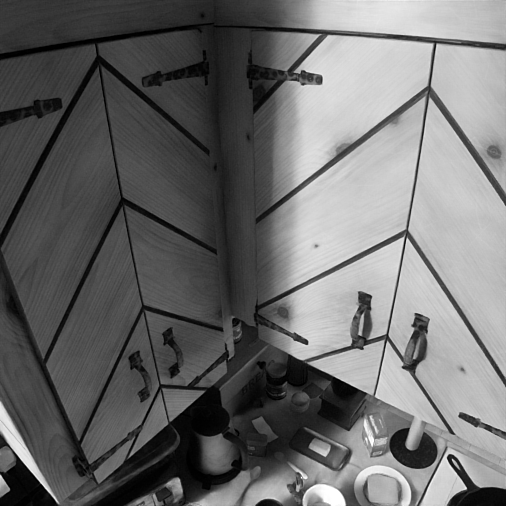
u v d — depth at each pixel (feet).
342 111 2.131
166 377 3.042
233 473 4.210
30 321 2.045
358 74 1.993
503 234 1.885
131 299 2.545
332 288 2.684
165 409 3.170
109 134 2.079
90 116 1.962
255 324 3.335
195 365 3.278
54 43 1.772
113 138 2.102
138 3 2.018
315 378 5.339
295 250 2.741
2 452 3.415
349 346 2.818
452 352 2.324
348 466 4.303
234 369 4.628
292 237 2.709
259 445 4.306
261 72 2.313
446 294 2.205
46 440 2.435
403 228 2.201
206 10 2.358
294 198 2.566
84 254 2.184
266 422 4.809
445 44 1.702
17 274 1.918
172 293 2.817
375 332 2.616
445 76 1.756
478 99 1.713
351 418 4.593
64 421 2.506
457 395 2.423
